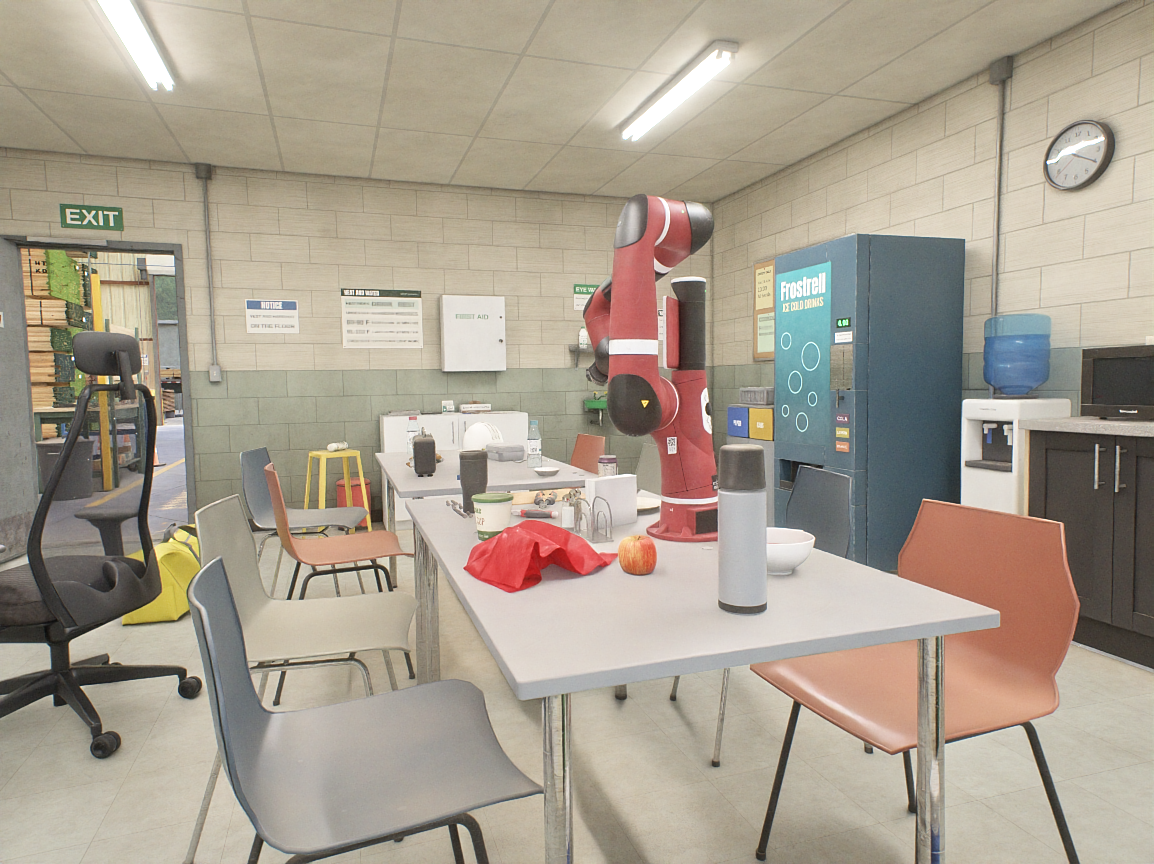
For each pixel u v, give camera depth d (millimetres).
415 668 2806
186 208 5256
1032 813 1851
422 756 1273
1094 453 2814
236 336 5401
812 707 1469
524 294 6082
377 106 4194
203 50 3503
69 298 16800
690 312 1675
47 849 1784
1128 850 1717
